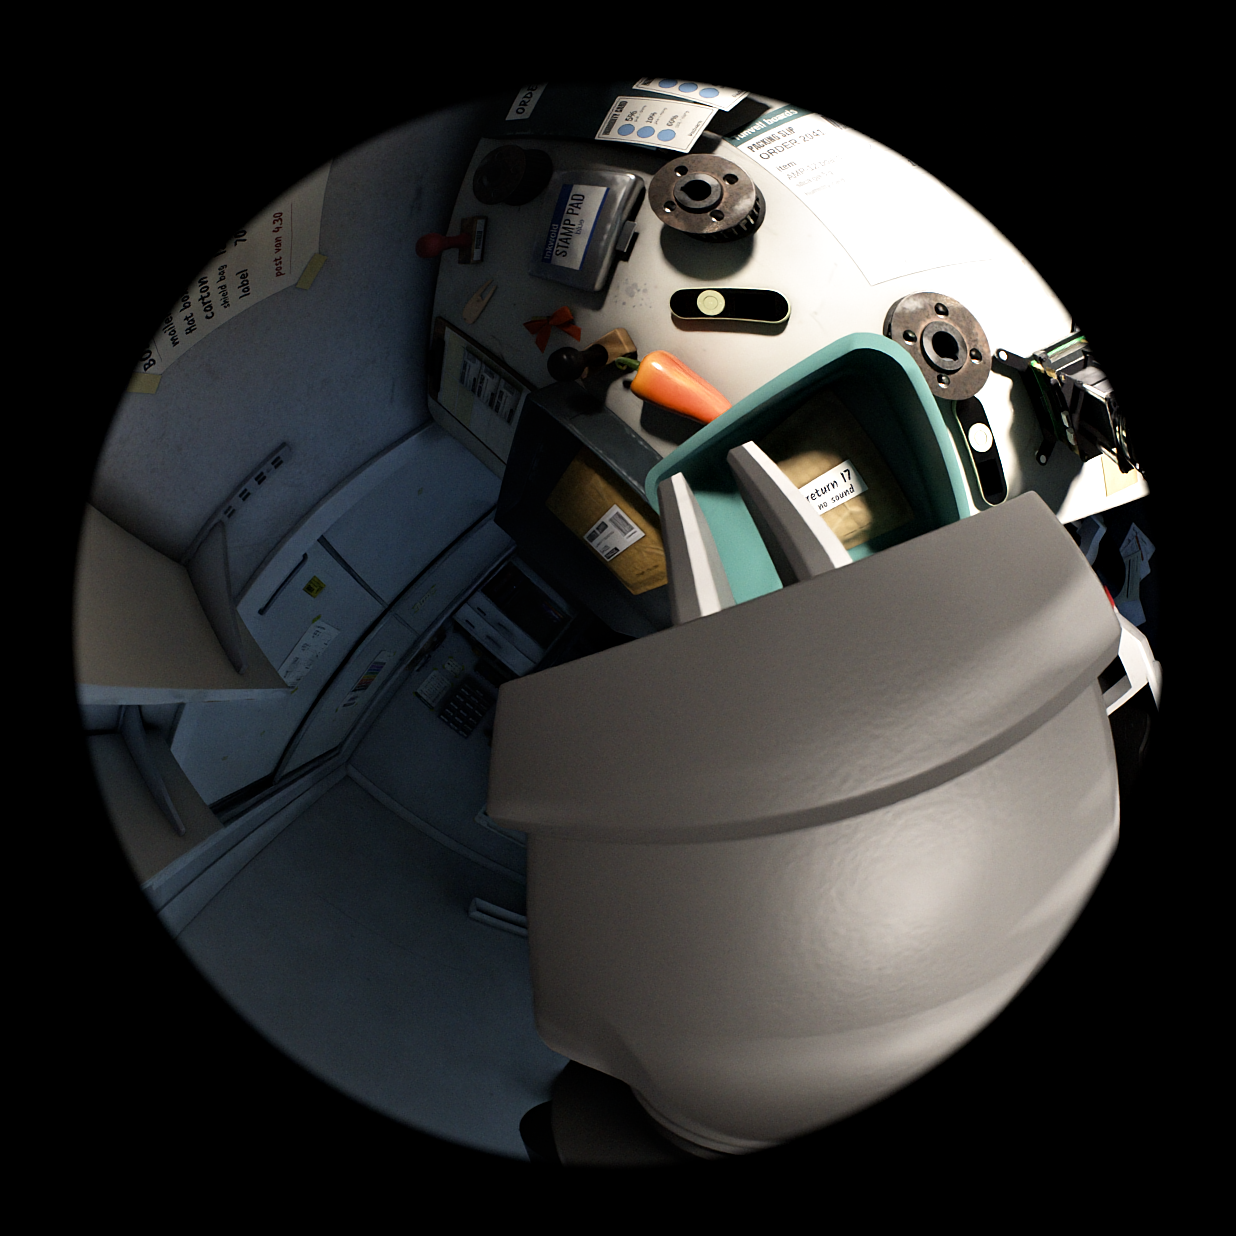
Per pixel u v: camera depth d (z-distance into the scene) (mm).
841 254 53
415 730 2142
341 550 564
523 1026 519
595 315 176
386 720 2034
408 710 2146
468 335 234
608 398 246
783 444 188
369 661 1183
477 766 2333
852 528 196
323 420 233
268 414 139
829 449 163
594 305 167
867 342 64
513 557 2429
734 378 175
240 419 103
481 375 278
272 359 91
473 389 304
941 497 105
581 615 2644
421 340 266
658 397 187
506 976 864
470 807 2217
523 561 2465
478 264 145
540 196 72
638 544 361
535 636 2773
